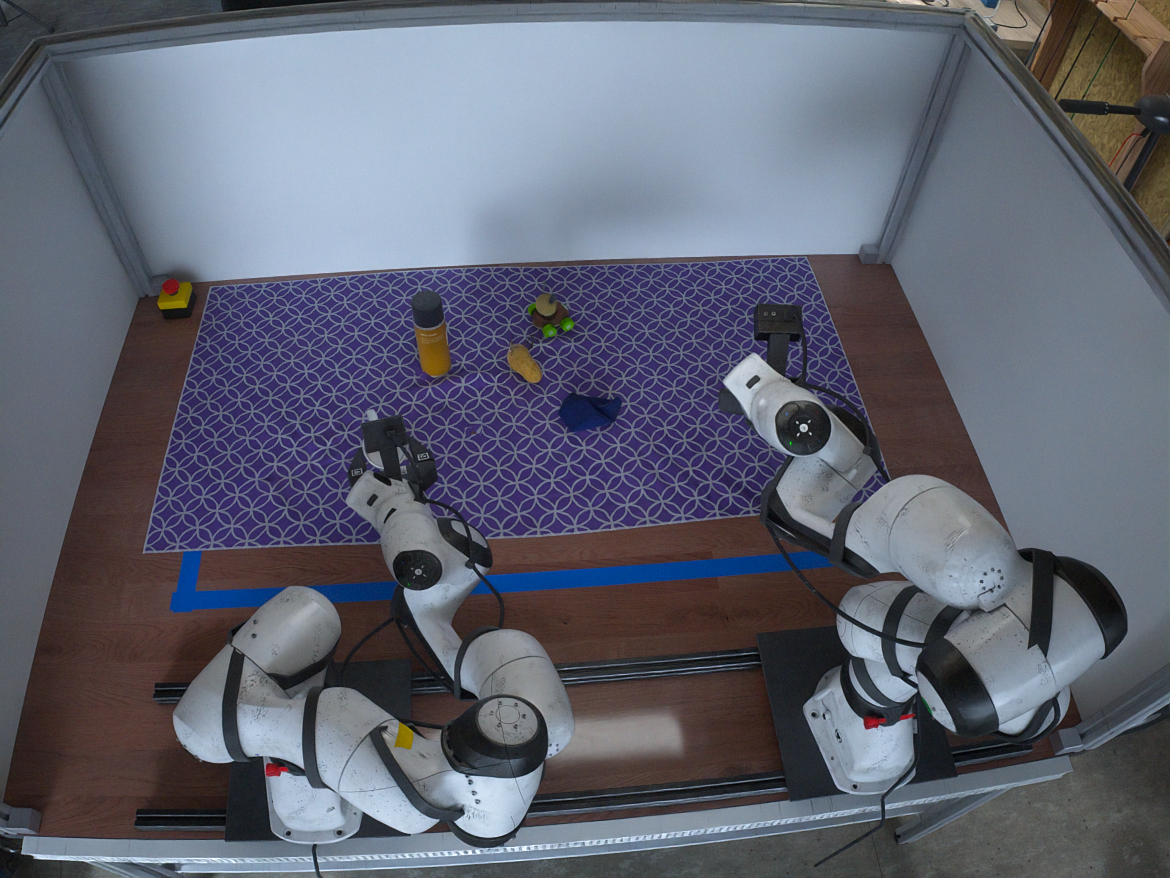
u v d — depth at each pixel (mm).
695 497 1642
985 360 1675
